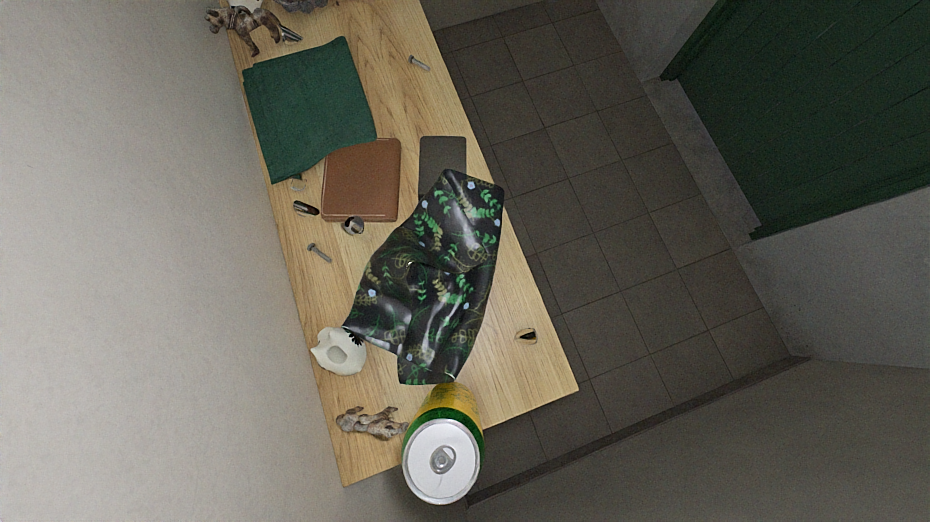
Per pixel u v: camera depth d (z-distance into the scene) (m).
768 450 0.816
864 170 1.009
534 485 1.058
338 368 0.348
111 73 0.245
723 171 1.434
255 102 0.457
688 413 1.144
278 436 0.288
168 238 0.244
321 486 0.324
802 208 1.208
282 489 0.270
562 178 1.408
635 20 1.434
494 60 1.531
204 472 0.207
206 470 0.208
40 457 0.136
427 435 0.232
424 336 0.382
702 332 1.281
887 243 0.890
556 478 1.051
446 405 0.255
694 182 1.420
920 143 0.883
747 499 0.694
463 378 0.388
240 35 0.444
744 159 1.351
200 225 0.284
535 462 1.164
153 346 0.203
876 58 0.907
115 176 0.218
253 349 0.295
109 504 0.154
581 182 1.406
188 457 0.200
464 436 0.233
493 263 0.401
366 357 0.390
